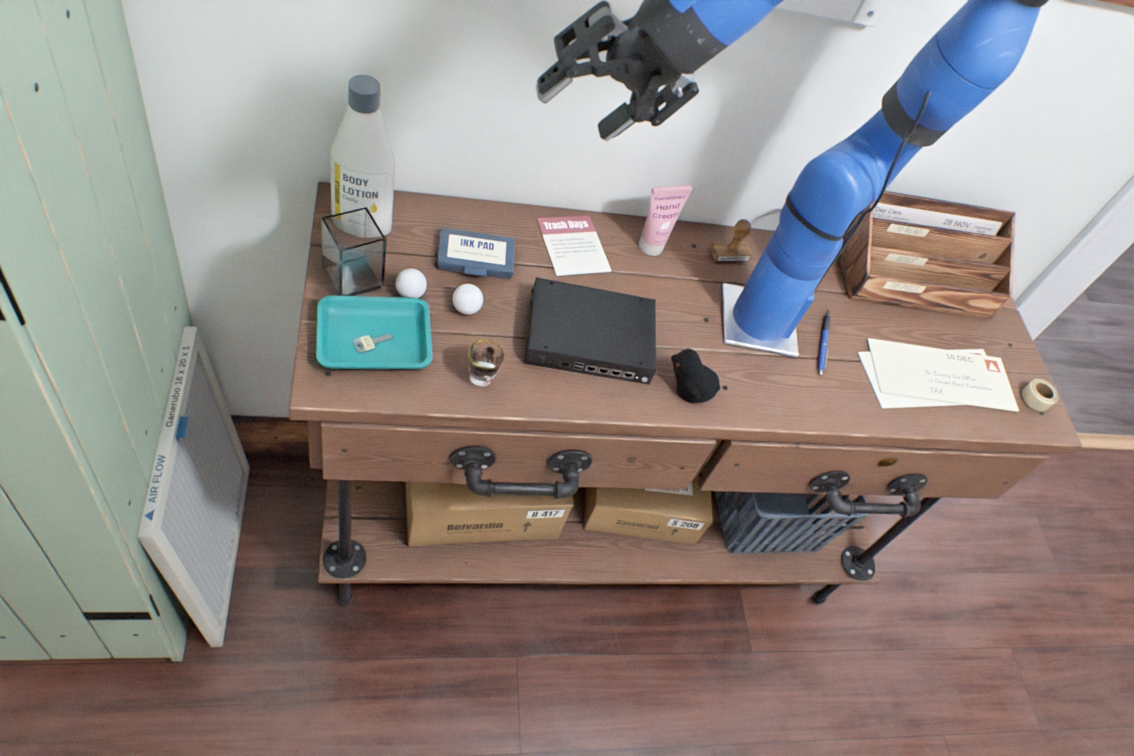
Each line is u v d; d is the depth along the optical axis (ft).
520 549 5.671
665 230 4.497
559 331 4.021
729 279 4.657
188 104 3.961
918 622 6.828
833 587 6.467
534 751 5.630
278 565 5.941
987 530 7.505
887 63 4.121
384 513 5.598
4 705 5.105
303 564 5.984
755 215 4.873
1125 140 4.661
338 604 5.882
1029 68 4.219
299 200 4.485
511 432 3.923
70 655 5.021
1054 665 6.886
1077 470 8.153
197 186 4.351
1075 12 3.985
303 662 5.619
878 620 6.757
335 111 4.063
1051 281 5.527
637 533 5.860
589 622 6.214
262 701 5.433
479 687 5.781
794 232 3.892
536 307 4.073
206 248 4.702
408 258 4.231
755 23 2.395
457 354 3.967
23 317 2.739
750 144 4.450
